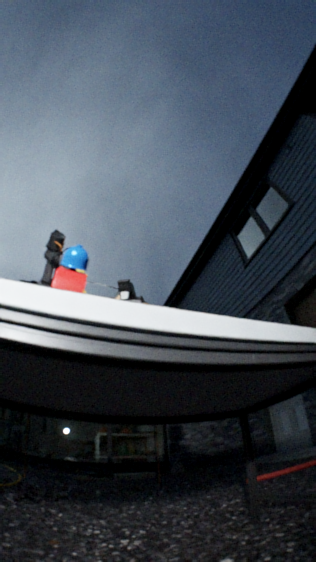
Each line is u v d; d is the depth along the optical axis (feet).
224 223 17.885
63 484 5.688
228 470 8.018
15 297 0.700
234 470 7.648
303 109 9.566
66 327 0.746
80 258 1.080
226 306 16.892
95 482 6.836
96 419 2.563
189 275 22.701
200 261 21.248
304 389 2.290
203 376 1.386
